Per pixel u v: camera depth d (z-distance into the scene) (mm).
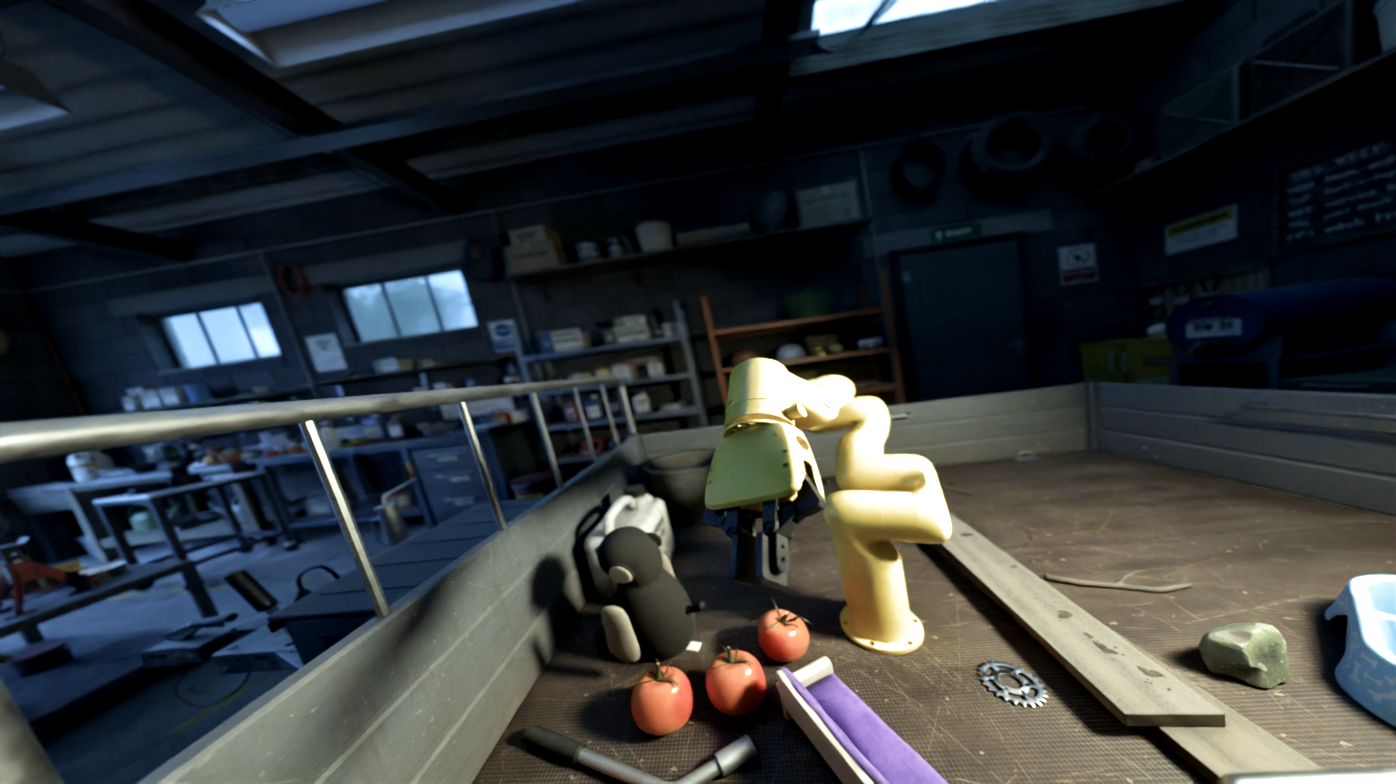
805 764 418
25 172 2248
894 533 522
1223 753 364
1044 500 980
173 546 2068
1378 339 1661
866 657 553
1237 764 354
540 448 3043
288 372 3148
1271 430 868
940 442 1350
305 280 2986
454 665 454
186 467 2322
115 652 1401
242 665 856
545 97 1760
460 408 567
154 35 1362
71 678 1275
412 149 2274
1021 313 2702
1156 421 1105
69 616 1984
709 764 417
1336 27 1506
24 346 3136
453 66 1881
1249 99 1791
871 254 2698
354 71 1867
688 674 564
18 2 1286
